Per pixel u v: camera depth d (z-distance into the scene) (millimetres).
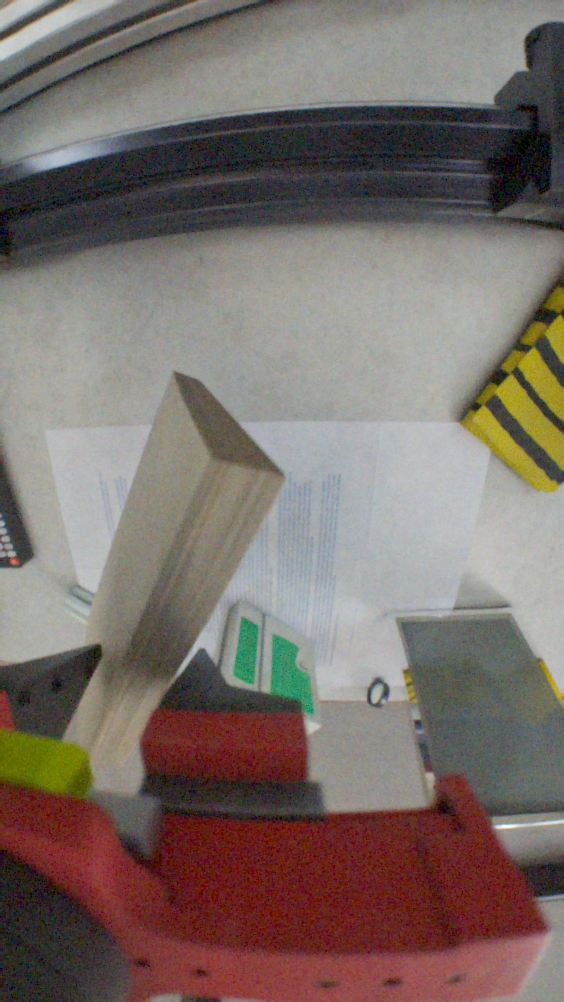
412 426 265
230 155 156
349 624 340
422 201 169
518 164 136
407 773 769
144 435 302
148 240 245
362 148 146
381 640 342
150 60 195
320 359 259
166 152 155
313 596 334
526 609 305
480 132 127
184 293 256
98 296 266
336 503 297
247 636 306
